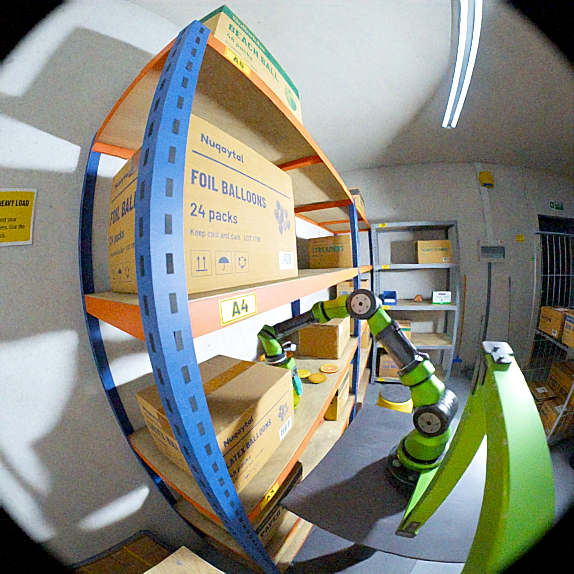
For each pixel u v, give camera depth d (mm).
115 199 339
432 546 115
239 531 207
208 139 270
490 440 62
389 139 1632
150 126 158
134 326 201
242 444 326
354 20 440
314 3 358
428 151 1723
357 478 375
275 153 638
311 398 671
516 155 1175
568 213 998
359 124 1448
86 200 365
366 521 240
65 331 328
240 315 273
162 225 169
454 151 1586
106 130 323
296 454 430
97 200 397
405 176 2170
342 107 1237
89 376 369
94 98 288
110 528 197
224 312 247
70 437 264
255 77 285
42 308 277
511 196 1516
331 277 670
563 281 1272
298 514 287
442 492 135
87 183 357
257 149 602
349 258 1316
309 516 279
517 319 1631
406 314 2368
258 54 339
